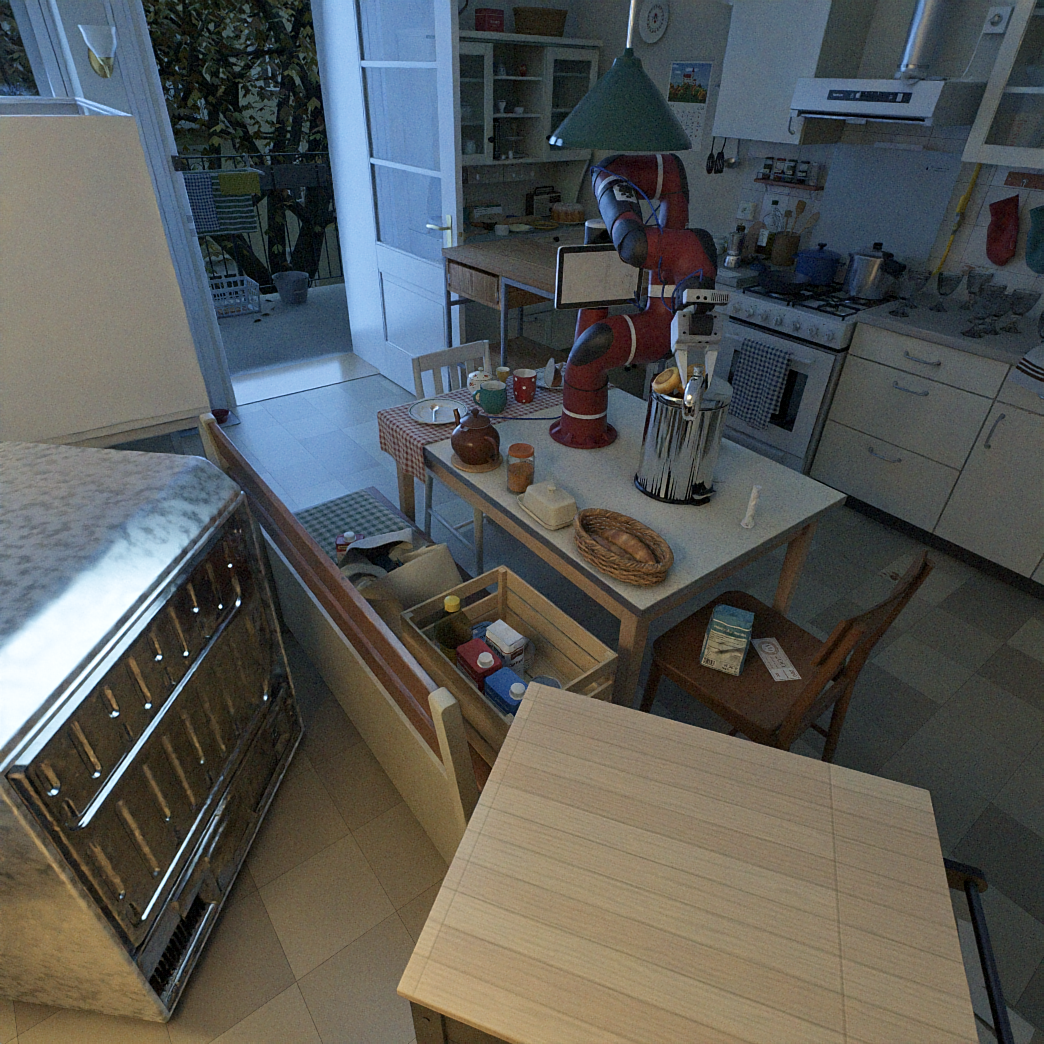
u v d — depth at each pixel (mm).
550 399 2252
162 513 1276
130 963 1214
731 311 3164
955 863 879
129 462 1399
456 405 2151
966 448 2598
